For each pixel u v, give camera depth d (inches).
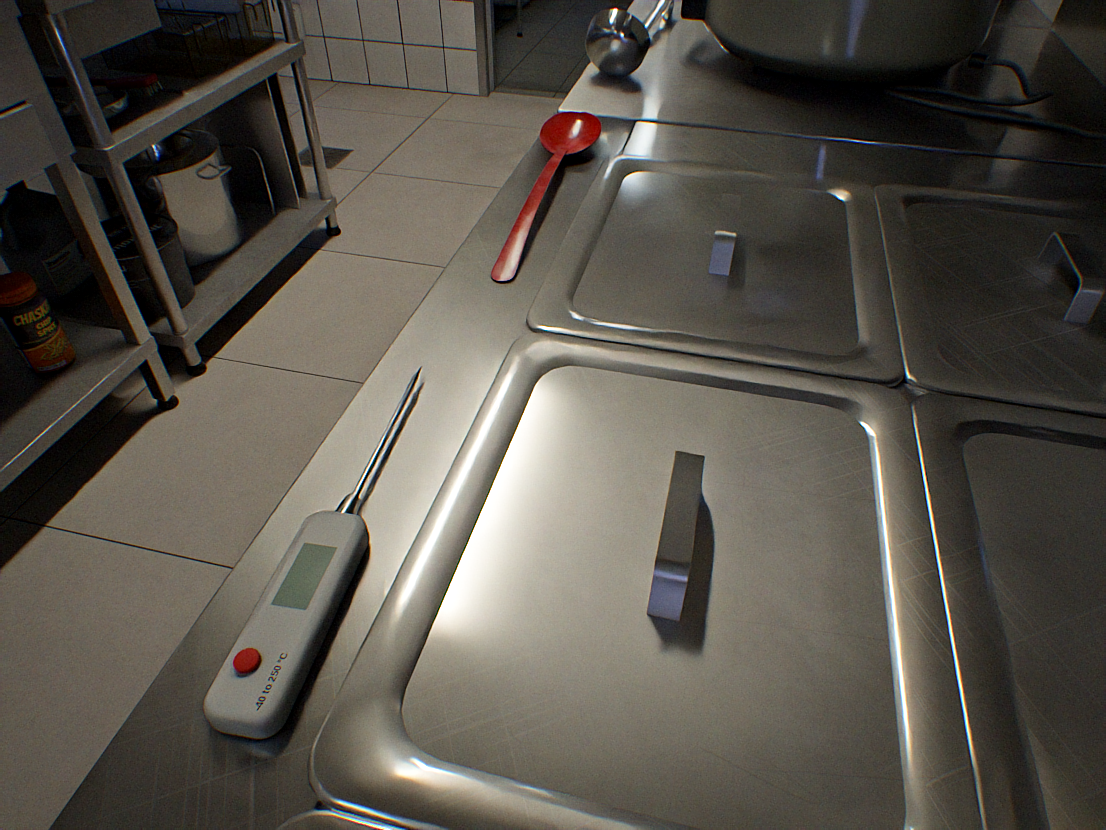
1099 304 22.14
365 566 14.69
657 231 25.18
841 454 17.17
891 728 12.31
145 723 12.25
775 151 30.65
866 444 17.44
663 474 16.61
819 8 32.71
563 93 139.75
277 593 13.39
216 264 81.42
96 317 73.53
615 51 35.78
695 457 15.33
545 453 17.06
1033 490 16.40
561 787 11.53
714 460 16.97
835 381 18.92
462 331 20.74
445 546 14.79
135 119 63.81
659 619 13.81
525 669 13.01
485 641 13.41
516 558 14.81
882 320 21.02
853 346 20.37
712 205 26.71
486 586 14.30
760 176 28.22
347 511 15.07
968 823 11.05
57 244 72.44
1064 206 26.65
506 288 22.45
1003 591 14.38
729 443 17.40
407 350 20.04
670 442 17.40
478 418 17.67
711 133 32.04
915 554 14.81
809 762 11.87
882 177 28.87
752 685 12.85
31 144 51.30
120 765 11.74
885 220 25.64
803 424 17.93
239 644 12.64
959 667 12.98
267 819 11.18
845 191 27.38
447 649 13.28
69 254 74.05
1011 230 25.59
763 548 15.09
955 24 33.09
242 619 13.75
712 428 17.78
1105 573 14.74
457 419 17.98
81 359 63.96
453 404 18.40
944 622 13.64
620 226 25.41
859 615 13.93
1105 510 15.99
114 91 64.94
